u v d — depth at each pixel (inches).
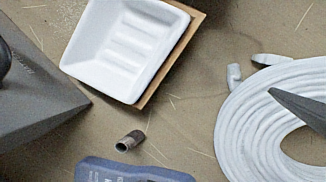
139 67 11.12
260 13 10.17
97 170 12.98
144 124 12.80
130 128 13.07
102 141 13.74
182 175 12.41
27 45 12.70
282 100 3.90
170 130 12.48
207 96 11.56
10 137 9.63
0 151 11.60
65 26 12.65
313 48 9.97
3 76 9.57
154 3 9.22
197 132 12.12
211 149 12.14
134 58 11.13
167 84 11.94
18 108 9.94
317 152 10.87
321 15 9.64
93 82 10.80
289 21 9.97
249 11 10.26
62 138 14.43
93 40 10.94
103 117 13.35
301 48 10.08
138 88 10.25
